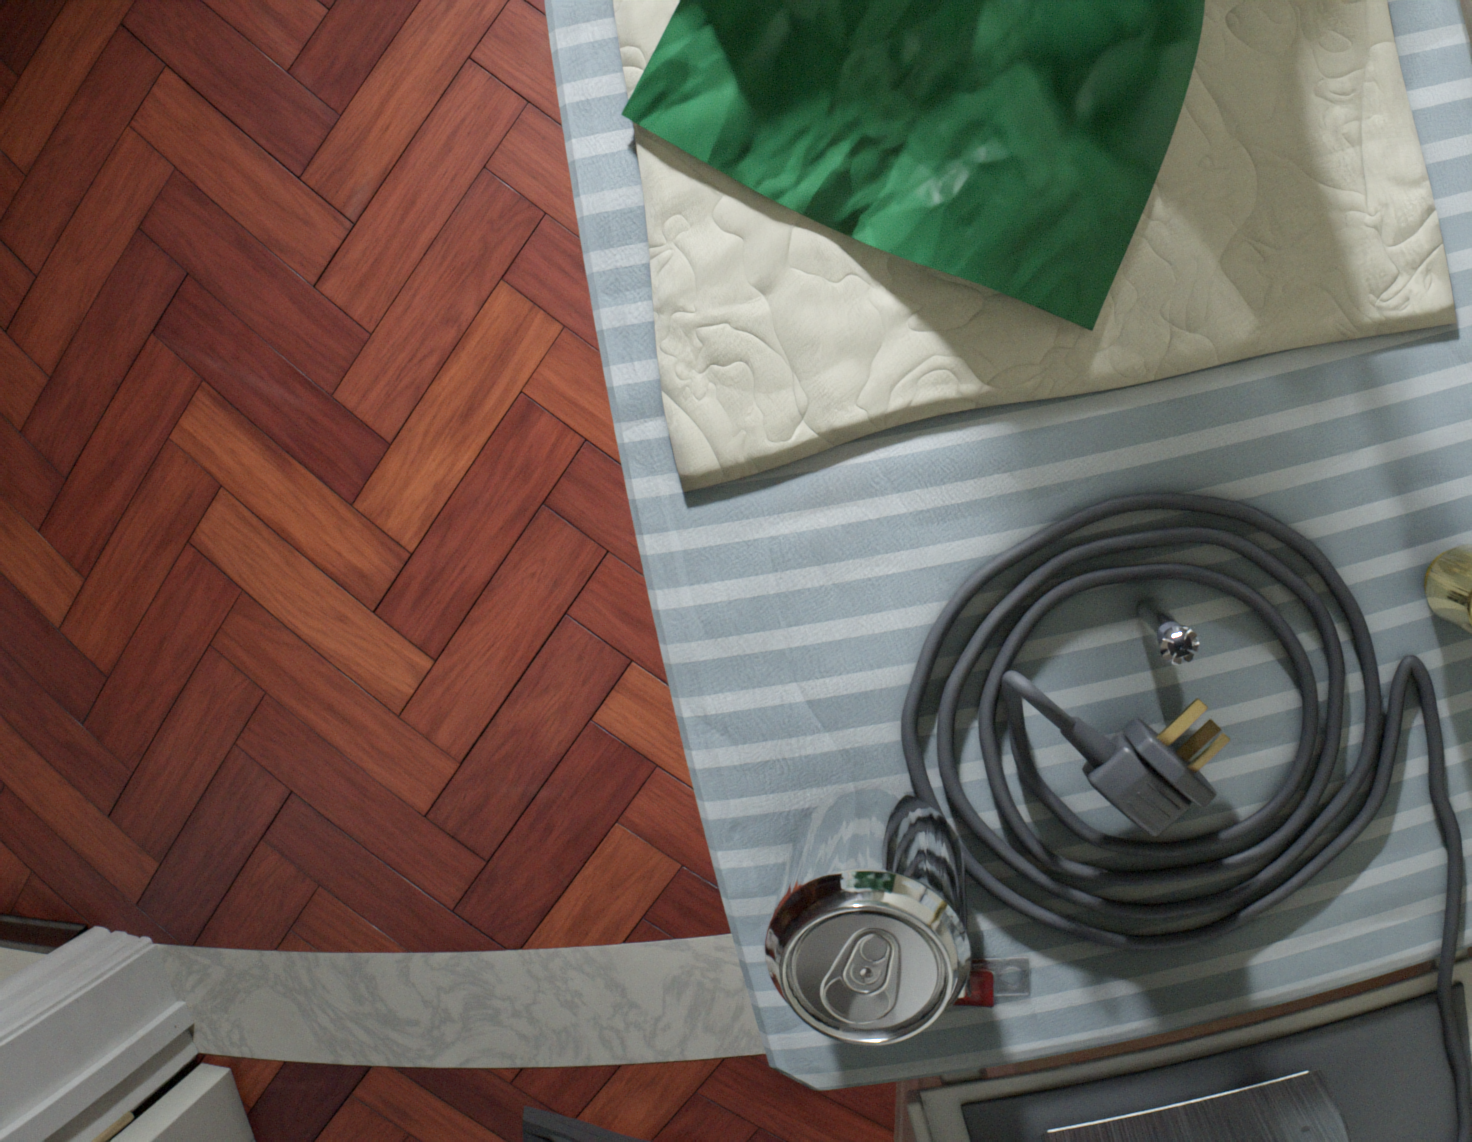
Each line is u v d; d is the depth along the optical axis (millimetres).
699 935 1303
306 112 1472
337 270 1439
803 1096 1263
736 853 531
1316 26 601
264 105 1472
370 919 1292
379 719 1343
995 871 531
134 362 1412
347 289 1435
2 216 1440
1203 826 536
